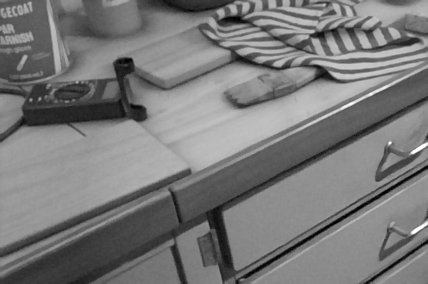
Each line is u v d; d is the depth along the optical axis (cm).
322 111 90.3
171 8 123.2
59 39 102.7
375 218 113.8
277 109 94.3
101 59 107.9
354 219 110.5
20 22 96.9
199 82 101.1
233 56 105.6
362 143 103.7
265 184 93.4
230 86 99.8
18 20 96.6
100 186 79.3
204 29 107.3
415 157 114.5
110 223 73.8
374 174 108.7
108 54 109.2
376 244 117.0
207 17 110.0
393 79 96.7
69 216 75.2
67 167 82.6
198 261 90.7
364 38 107.9
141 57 103.8
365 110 94.4
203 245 90.0
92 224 73.3
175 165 82.3
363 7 121.1
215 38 105.4
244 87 97.1
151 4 124.9
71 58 107.6
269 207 95.7
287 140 86.6
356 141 102.6
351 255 113.5
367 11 119.7
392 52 105.8
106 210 77.6
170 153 84.3
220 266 96.4
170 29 116.1
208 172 80.4
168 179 81.0
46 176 81.2
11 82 101.6
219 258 92.3
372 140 105.0
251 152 83.5
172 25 117.3
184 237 87.4
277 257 116.5
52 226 74.2
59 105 91.6
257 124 91.4
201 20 118.6
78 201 77.2
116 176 80.8
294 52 105.4
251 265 100.6
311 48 107.6
